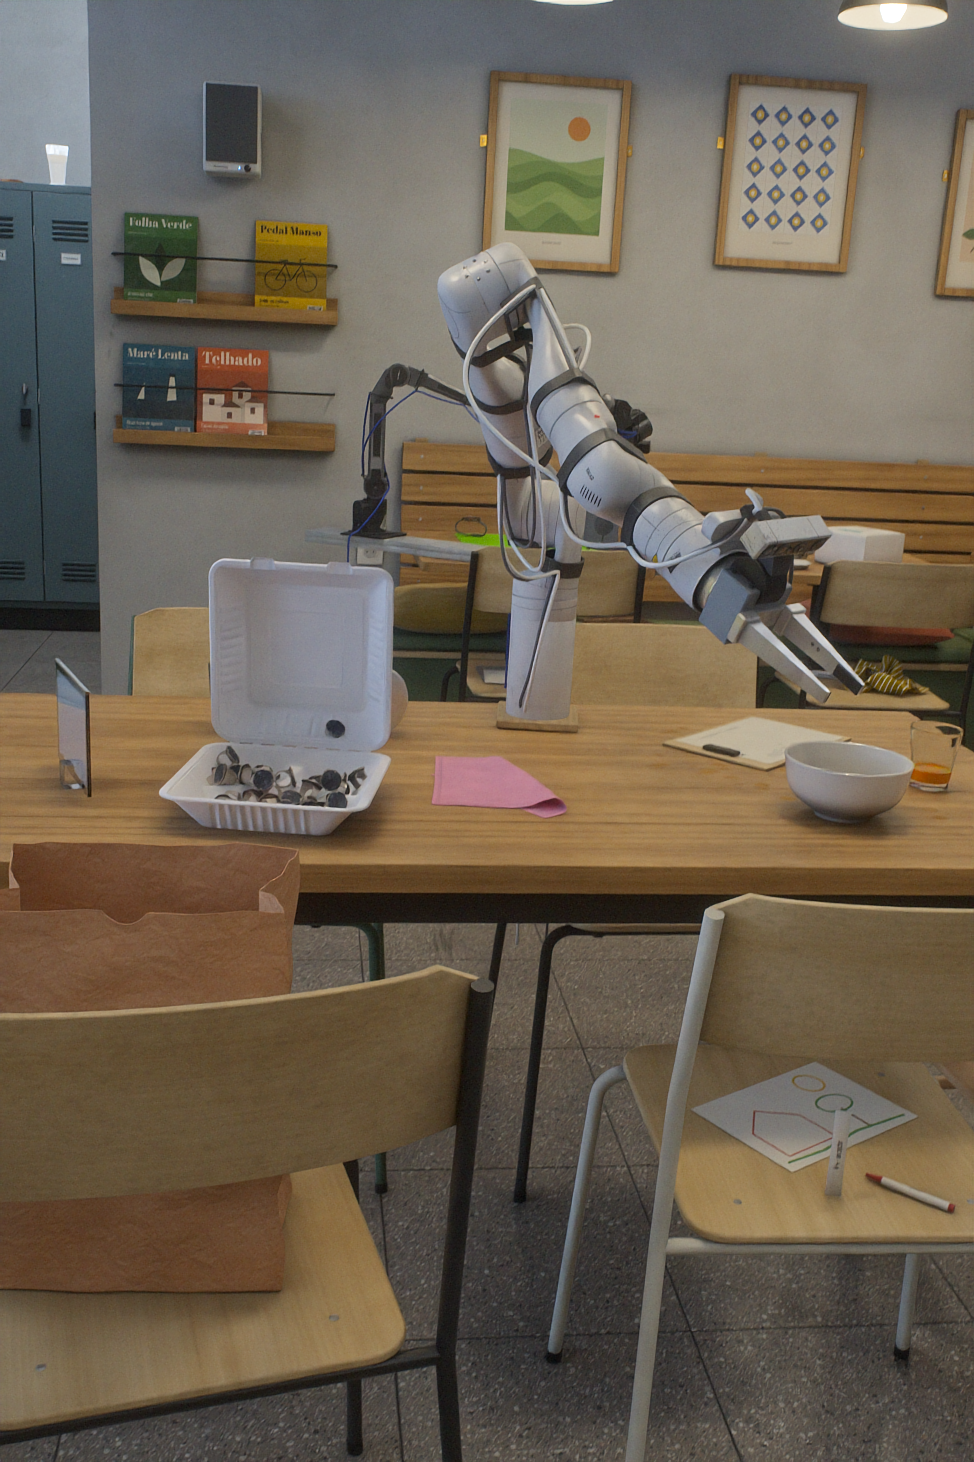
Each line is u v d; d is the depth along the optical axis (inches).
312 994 39.24
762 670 168.96
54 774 67.15
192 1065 38.88
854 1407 70.43
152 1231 47.93
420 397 173.84
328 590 66.74
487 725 79.83
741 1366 72.90
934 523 185.35
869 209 173.75
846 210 172.57
